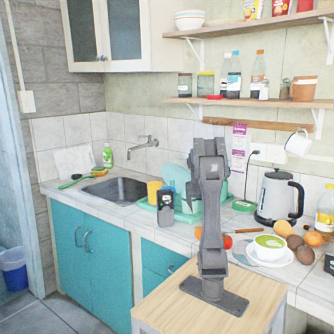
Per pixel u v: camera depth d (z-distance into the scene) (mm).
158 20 1556
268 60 1454
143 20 1526
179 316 867
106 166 2282
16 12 1761
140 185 2015
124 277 1640
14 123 1842
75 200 1765
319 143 1394
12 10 1746
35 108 1913
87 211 1710
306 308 996
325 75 1322
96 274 1821
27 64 1840
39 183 2003
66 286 2106
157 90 1927
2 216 2706
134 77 2029
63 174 2062
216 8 1563
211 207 889
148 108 2011
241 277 1025
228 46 1564
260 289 971
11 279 2233
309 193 1460
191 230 1364
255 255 1159
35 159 1960
